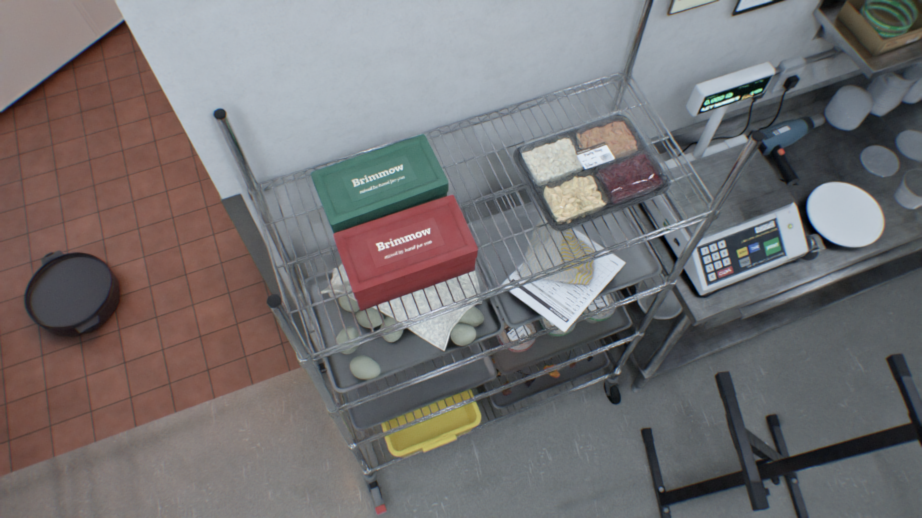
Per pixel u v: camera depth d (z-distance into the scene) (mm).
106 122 3418
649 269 1966
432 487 2631
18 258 3064
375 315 1831
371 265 1431
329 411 1769
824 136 2349
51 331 2840
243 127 1514
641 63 1875
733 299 2062
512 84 1742
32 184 3245
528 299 1896
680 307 2668
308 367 1462
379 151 1561
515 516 2586
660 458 2690
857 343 2920
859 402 2802
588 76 1834
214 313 2952
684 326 2205
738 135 2334
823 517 2596
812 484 2651
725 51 1981
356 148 1720
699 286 2030
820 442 2726
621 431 2737
